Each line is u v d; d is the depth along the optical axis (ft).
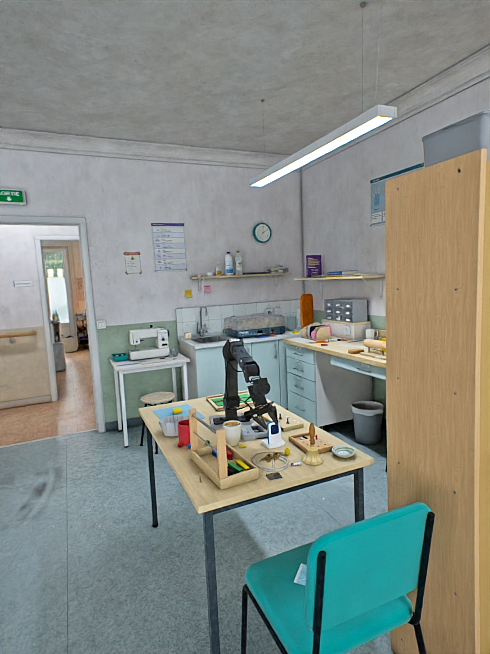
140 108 10.519
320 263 14.793
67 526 8.406
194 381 12.985
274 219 15.469
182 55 8.177
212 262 14.623
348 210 13.390
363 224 12.795
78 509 9.009
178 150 13.601
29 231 16.613
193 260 14.334
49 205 12.391
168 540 7.770
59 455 11.914
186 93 9.797
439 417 4.321
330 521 8.116
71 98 9.835
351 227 13.326
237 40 7.760
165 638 5.697
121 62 8.344
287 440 6.129
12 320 16.648
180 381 14.533
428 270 4.276
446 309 4.119
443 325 4.168
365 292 12.983
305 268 16.043
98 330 13.262
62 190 12.496
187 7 6.792
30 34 7.362
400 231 4.575
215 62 8.486
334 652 3.810
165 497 9.295
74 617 6.142
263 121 11.747
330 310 14.085
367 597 3.780
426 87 9.999
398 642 5.263
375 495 8.980
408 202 4.439
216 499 4.594
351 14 7.192
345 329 12.880
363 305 12.761
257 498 4.885
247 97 10.160
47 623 6.071
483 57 8.748
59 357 23.460
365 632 3.968
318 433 6.344
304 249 15.989
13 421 15.184
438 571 4.546
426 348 4.390
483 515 4.119
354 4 6.939
